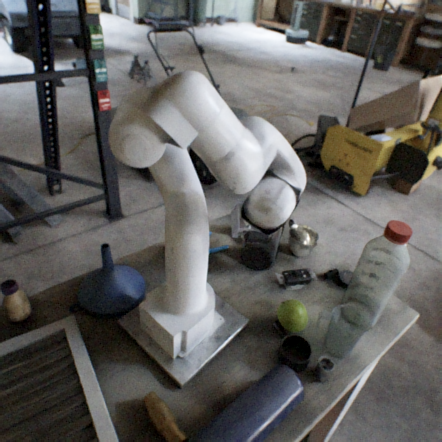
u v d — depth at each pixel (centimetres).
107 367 67.4
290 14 891.0
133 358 69.3
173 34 759.8
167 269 63.5
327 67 642.2
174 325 66.0
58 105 376.8
